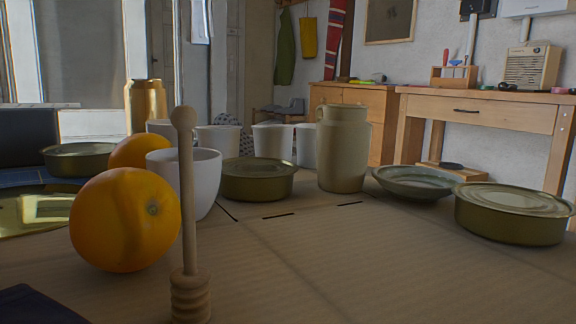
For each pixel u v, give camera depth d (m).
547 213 0.285
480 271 0.248
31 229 0.284
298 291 0.218
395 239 0.294
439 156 2.397
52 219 0.300
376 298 0.214
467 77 2.057
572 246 0.292
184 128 0.165
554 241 0.285
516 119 1.622
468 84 2.062
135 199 0.205
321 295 0.216
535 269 0.254
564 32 1.758
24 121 0.472
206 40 0.801
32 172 0.447
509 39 1.980
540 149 1.889
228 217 0.328
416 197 0.375
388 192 0.416
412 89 2.077
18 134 0.471
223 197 0.380
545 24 1.825
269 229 0.305
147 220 0.206
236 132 0.469
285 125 0.533
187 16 0.777
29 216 0.299
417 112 2.090
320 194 0.401
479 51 2.131
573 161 1.766
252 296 0.212
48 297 0.202
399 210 0.360
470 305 0.210
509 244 0.291
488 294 0.222
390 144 2.379
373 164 2.422
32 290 0.207
